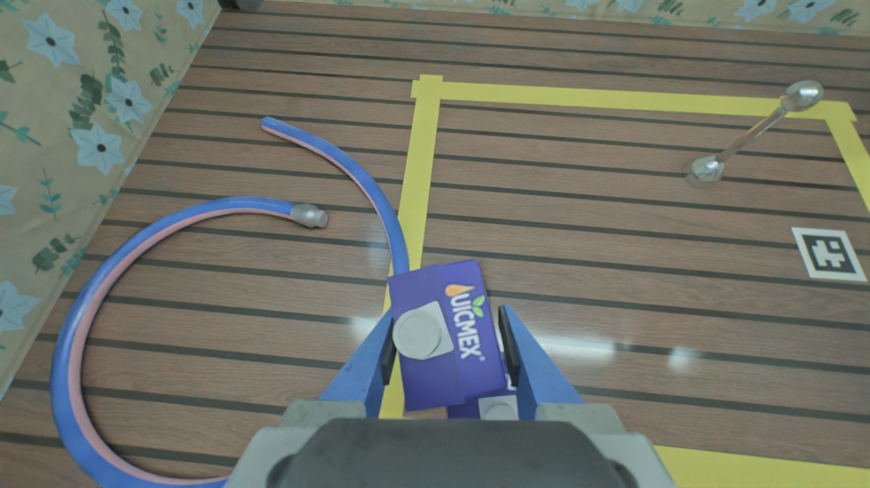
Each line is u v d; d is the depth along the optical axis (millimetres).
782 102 277
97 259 340
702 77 448
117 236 351
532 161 391
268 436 53
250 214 362
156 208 364
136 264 338
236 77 445
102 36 343
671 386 294
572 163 390
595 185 378
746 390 293
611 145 401
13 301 291
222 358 302
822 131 411
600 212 364
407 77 446
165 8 411
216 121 414
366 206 366
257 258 341
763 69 454
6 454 272
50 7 299
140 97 389
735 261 342
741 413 286
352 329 313
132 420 282
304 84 440
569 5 479
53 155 311
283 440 52
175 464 269
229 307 321
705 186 369
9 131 279
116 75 360
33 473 267
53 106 307
